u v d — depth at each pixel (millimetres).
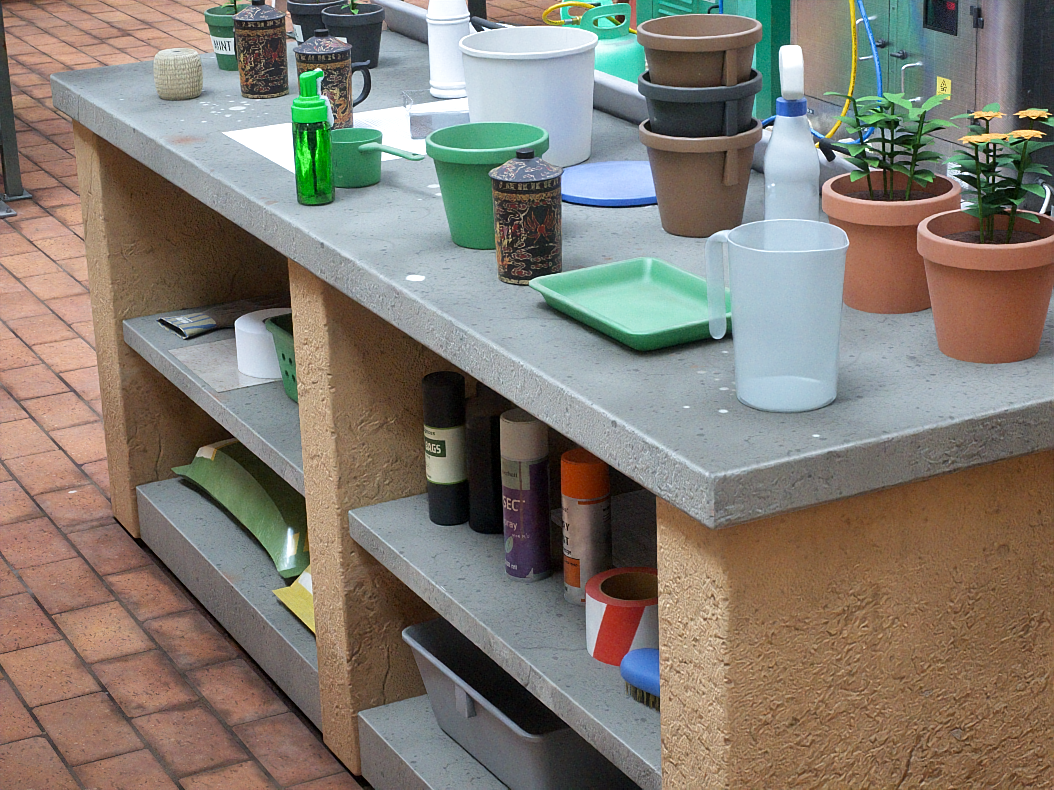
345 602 3188
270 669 3569
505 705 3241
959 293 2373
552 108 3176
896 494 2275
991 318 2372
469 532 3059
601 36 6268
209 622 3782
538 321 2583
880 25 5978
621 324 2466
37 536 4137
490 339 2535
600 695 2611
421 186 3152
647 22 2861
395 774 3154
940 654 2362
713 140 2802
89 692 3560
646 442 2245
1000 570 2366
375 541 3073
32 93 7623
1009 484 2338
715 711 2274
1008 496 2342
